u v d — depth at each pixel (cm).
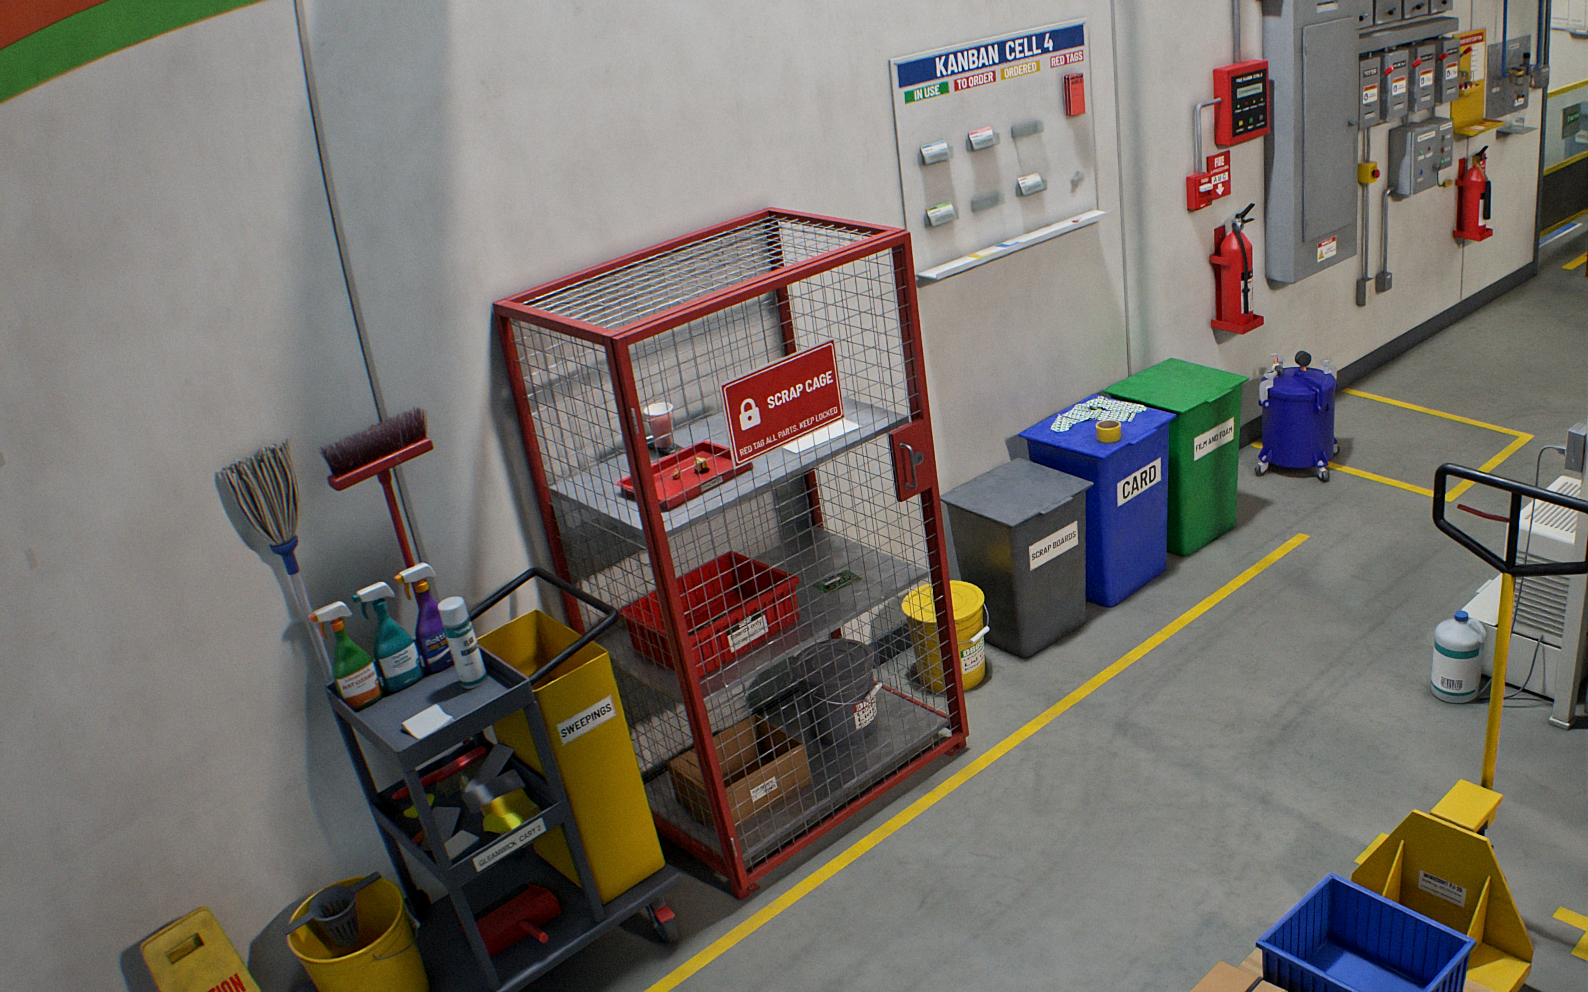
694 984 355.5
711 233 374.7
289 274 286.4
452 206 314.9
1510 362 705.1
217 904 310.7
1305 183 575.3
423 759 294.5
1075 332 514.6
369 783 326.9
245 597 299.7
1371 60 595.9
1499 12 701.7
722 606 397.1
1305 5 540.3
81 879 277.1
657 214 362.9
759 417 338.8
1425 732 439.3
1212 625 498.6
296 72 271.1
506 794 334.9
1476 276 764.6
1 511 242.3
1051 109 467.5
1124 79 493.2
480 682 319.9
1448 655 443.8
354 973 301.1
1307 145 568.0
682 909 380.5
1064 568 482.6
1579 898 371.2
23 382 239.4
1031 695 465.6
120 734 279.8
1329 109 573.0
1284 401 579.3
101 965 285.0
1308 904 332.0
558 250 342.6
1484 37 694.9
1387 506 572.0
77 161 234.5
